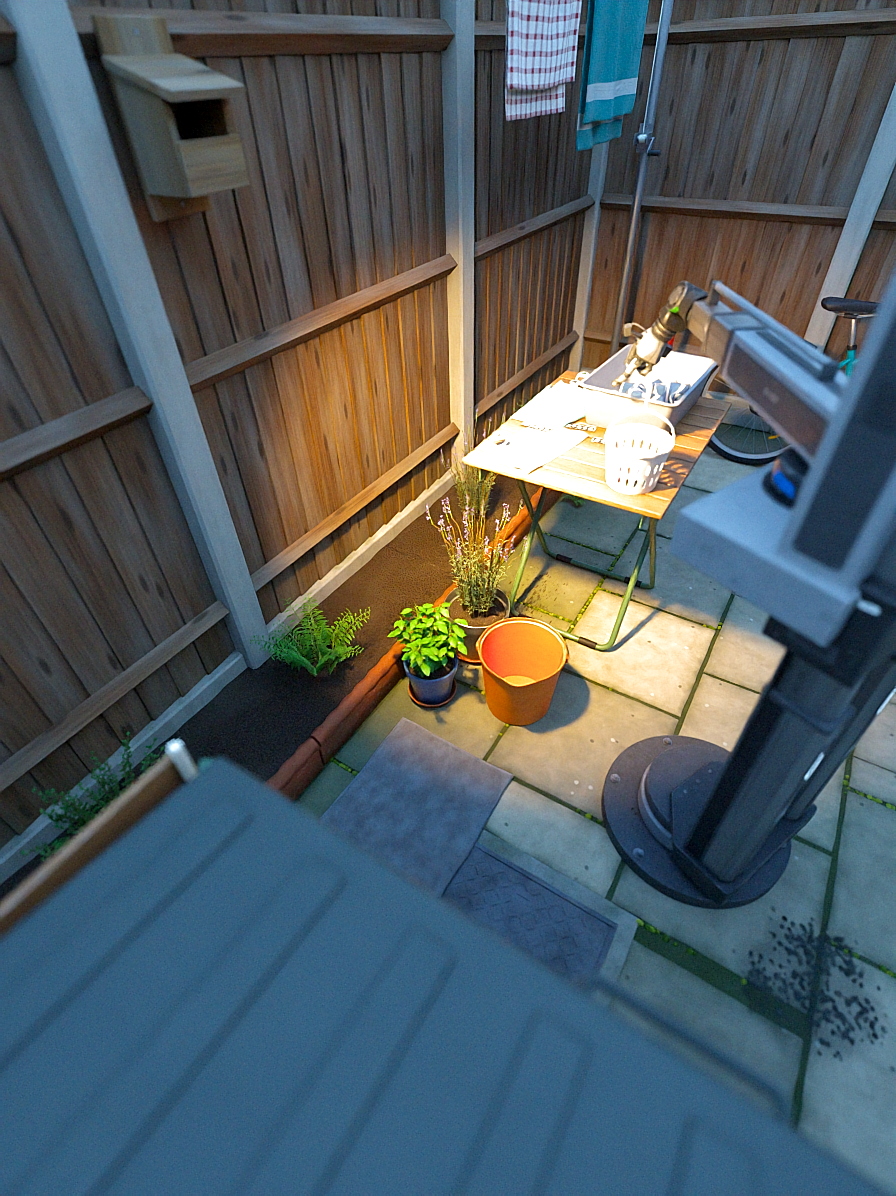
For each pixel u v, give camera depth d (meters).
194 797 0.702
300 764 1.685
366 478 2.256
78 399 1.285
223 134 1.189
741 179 2.744
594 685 2.011
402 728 1.892
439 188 2.057
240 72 1.343
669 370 1.976
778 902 1.484
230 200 1.426
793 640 0.933
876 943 1.410
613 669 2.060
